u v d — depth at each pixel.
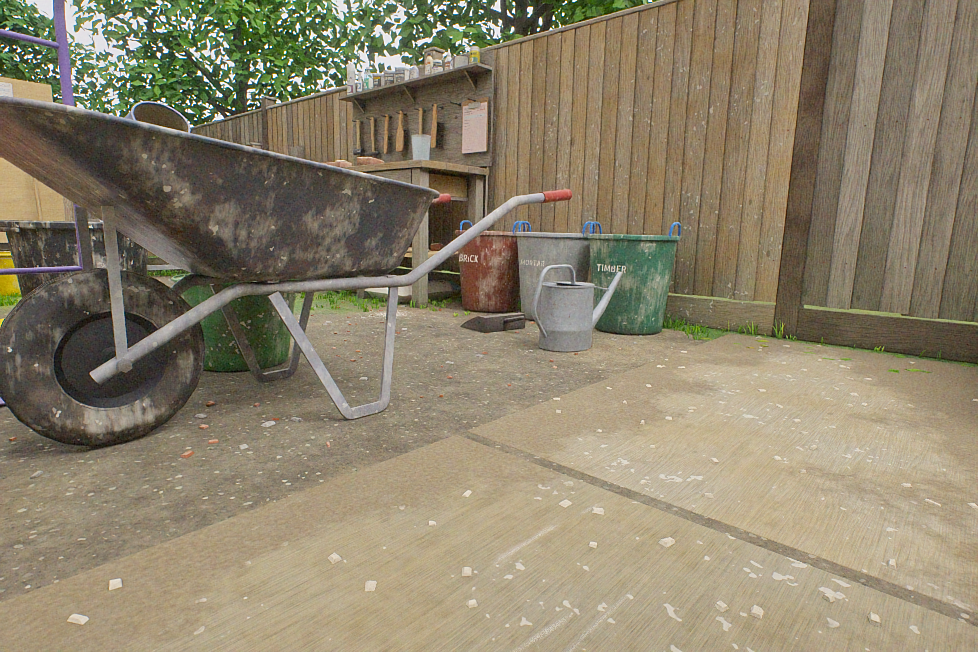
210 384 1.655
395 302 1.468
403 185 1.316
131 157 0.924
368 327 2.644
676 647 0.642
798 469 1.138
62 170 1.003
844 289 2.410
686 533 0.886
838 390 1.729
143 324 1.200
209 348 1.766
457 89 3.657
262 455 1.155
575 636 0.656
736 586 0.756
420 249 3.241
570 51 3.182
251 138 5.839
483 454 1.179
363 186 1.257
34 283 2.425
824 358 2.171
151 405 1.212
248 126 5.853
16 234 2.380
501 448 1.216
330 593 0.723
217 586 0.732
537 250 2.810
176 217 1.031
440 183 3.391
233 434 1.266
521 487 1.032
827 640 0.658
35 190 4.157
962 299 2.152
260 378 1.673
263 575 0.757
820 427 1.391
